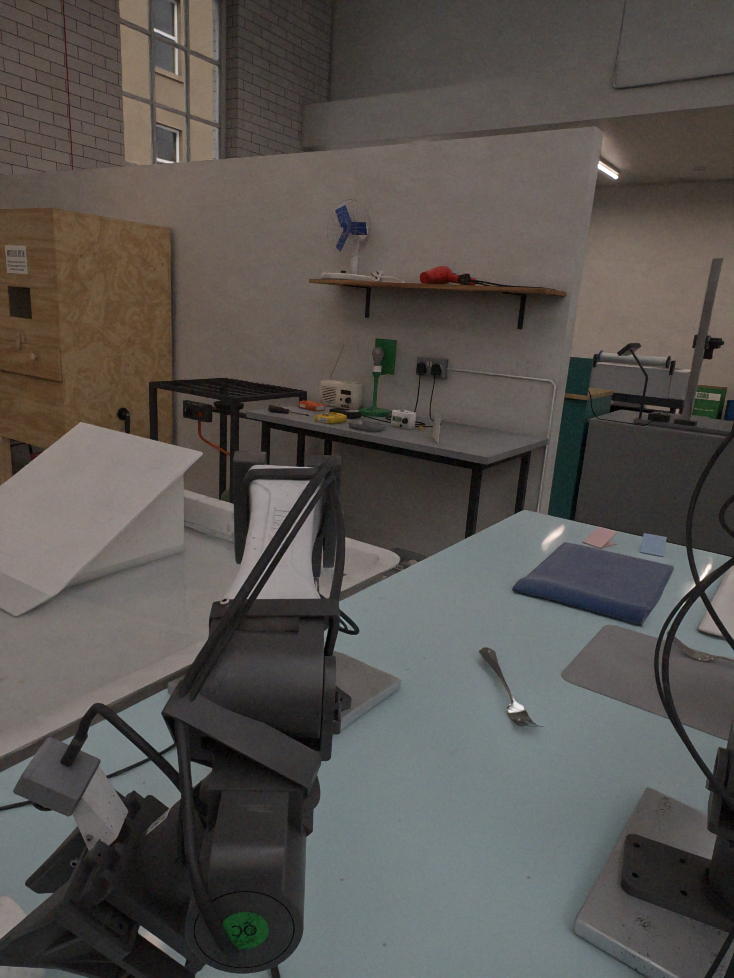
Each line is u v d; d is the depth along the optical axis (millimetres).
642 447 4398
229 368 3990
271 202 3599
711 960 567
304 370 3671
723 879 600
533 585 1311
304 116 7419
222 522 1732
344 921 595
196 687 368
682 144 6424
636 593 1337
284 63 7089
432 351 3209
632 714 937
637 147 6618
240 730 370
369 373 3434
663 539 1624
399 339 3300
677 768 831
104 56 5555
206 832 376
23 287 3703
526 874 658
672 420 4516
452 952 574
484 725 887
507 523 1758
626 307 8615
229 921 335
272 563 394
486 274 2993
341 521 494
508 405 3040
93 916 396
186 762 352
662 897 610
